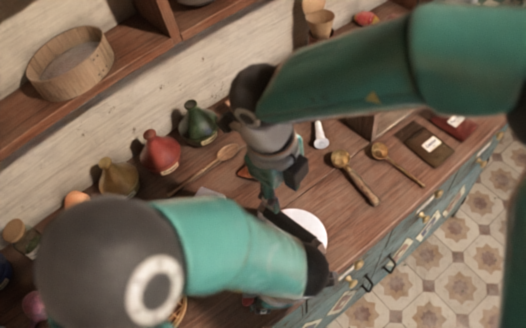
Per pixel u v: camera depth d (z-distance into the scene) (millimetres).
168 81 917
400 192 771
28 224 966
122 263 186
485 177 1580
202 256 235
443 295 1370
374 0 1112
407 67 220
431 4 209
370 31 245
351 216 773
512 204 210
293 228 706
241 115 387
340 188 815
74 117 837
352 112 289
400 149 827
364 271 1064
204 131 919
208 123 921
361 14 1058
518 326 229
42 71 690
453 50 191
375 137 849
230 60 978
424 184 758
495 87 178
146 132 878
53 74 671
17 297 870
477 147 782
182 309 708
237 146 939
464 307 1320
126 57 659
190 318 743
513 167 1564
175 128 1038
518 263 214
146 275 192
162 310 205
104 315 184
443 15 198
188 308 755
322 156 872
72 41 702
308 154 885
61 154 884
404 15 226
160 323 213
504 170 1569
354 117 861
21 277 900
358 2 1080
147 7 660
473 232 1465
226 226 261
